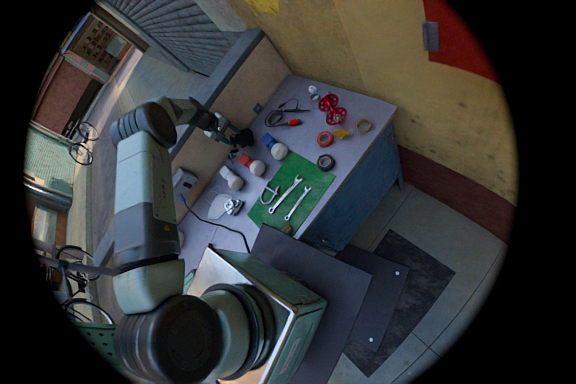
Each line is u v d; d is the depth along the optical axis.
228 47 1.565
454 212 1.055
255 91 0.944
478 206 0.827
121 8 2.617
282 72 0.977
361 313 1.116
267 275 0.459
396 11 0.388
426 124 0.652
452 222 1.045
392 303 1.054
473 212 0.911
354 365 1.037
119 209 0.314
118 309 2.448
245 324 0.321
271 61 0.916
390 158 0.856
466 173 0.706
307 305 0.384
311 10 0.553
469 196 0.822
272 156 0.861
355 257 1.247
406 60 0.489
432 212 1.118
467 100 0.448
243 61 0.842
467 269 0.929
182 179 0.887
